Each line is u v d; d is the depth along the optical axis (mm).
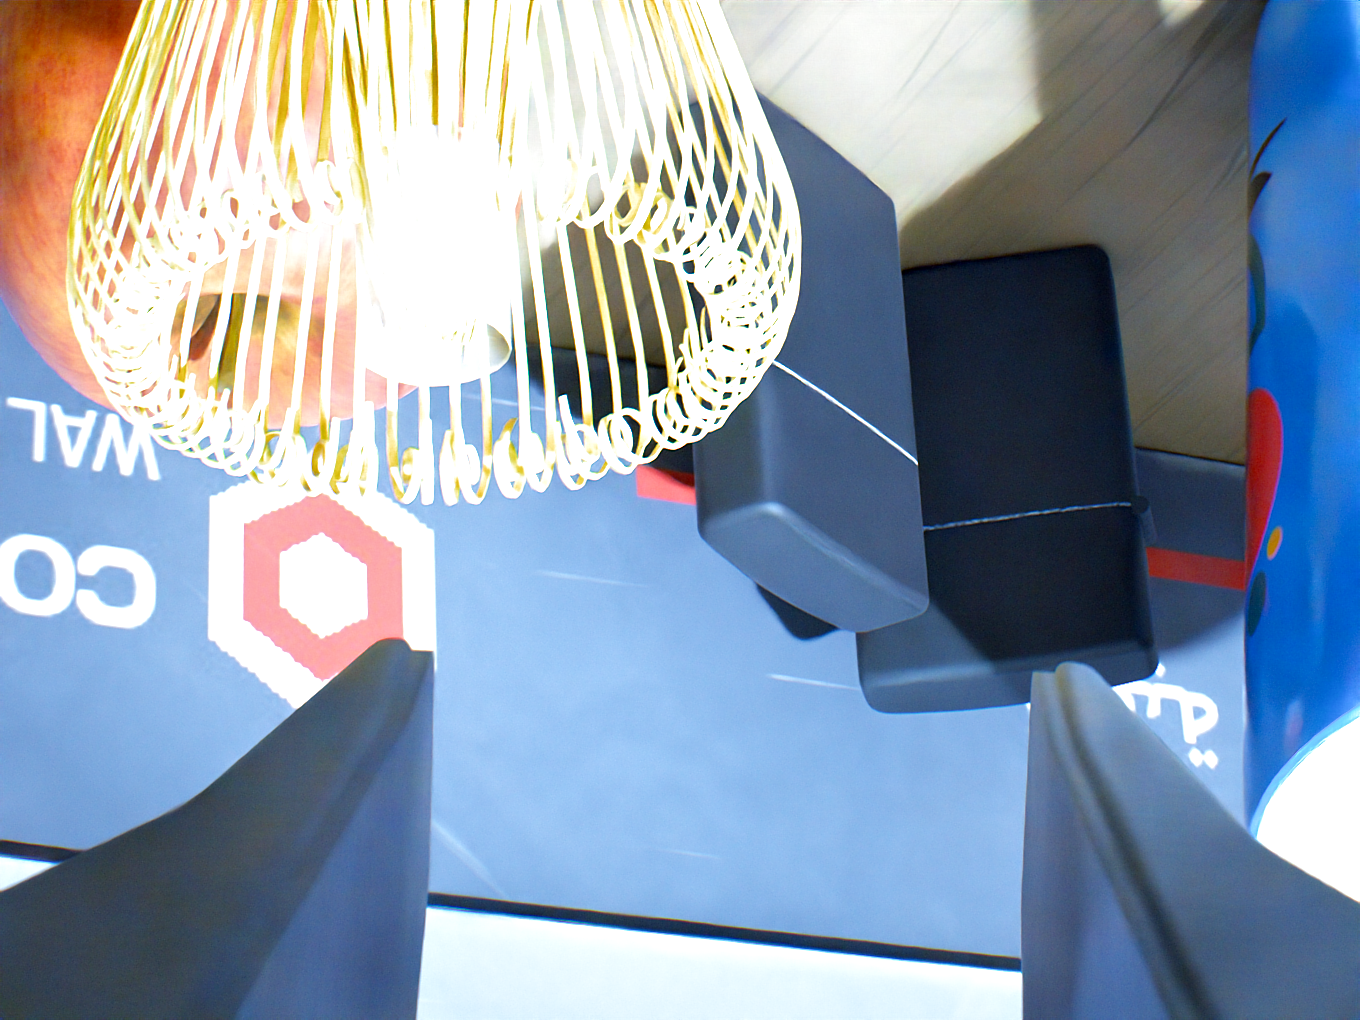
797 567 482
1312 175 457
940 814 545
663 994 508
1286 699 420
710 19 332
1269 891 152
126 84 325
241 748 504
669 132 512
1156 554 585
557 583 537
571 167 312
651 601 542
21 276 433
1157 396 581
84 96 426
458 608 528
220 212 312
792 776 538
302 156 307
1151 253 546
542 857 515
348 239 428
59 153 426
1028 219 536
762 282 324
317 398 450
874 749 546
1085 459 525
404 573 528
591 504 546
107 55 427
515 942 502
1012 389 532
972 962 535
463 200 332
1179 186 531
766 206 343
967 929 537
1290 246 455
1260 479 445
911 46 499
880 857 537
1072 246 543
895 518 496
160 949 141
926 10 492
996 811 549
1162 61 505
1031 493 523
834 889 531
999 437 528
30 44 433
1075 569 517
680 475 555
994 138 518
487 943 500
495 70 338
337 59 310
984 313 538
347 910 159
